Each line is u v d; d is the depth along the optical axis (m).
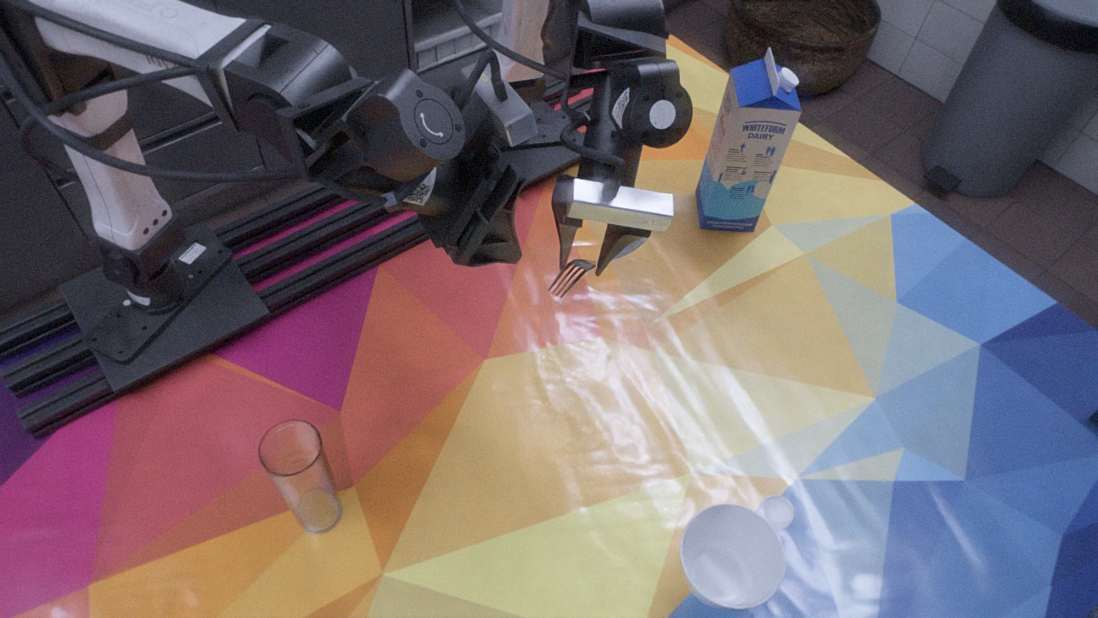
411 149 0.531
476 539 0.833
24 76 0.620
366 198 0.586
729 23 2.600
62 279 1.960
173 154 1.856
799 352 1.013
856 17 2.693
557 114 1.216
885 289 1.089
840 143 2.498
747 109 0.964
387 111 0.529
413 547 0.824
